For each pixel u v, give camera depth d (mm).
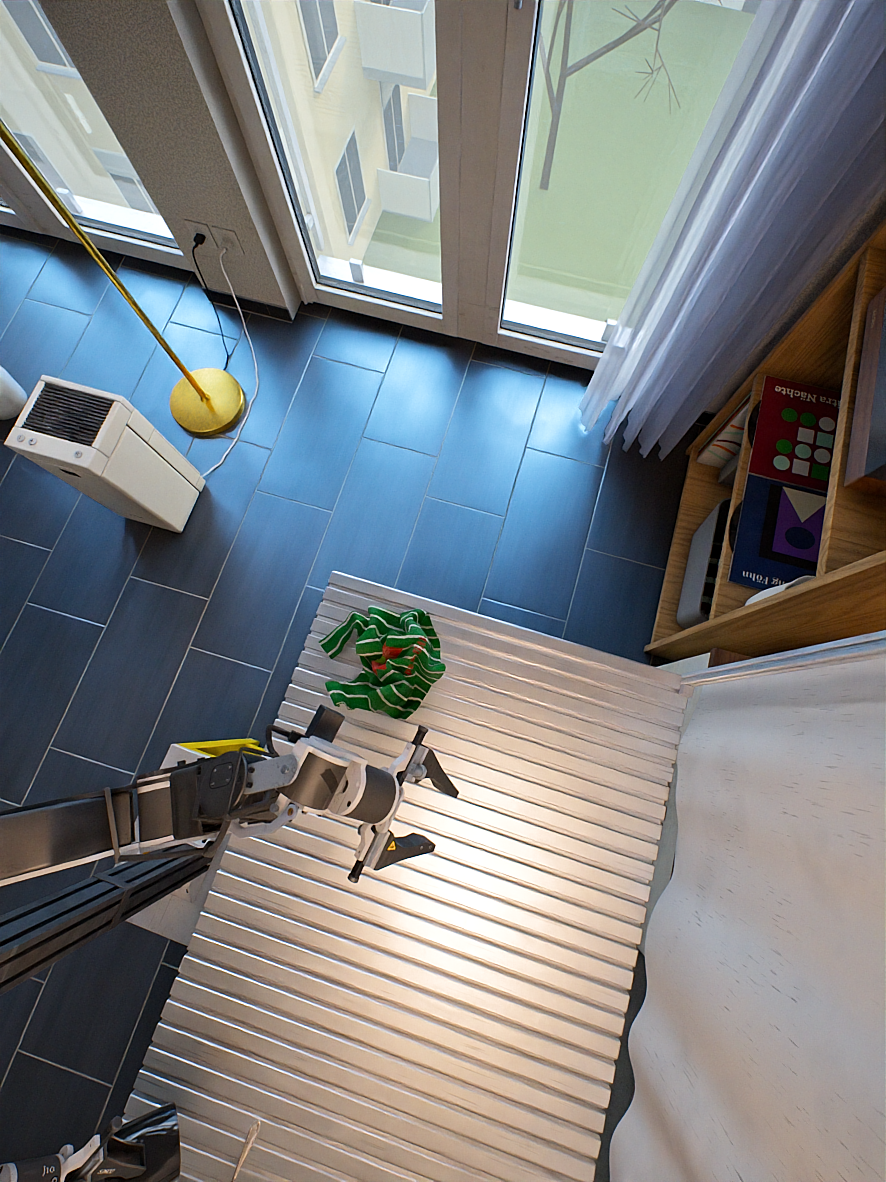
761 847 597
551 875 801
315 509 1766
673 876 793
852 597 856
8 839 455
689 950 662
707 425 1646
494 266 1555
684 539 1655
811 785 531
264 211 1607
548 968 771
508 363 1891
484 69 1121
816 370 1316
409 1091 741
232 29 1174
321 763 456
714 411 1753
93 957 1454
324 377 1889
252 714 1605
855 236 1131
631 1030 748
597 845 821
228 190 1492
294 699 871
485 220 1445
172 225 1681
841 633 1015
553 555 1713
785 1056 468
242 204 1523
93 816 511
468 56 1108
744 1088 512
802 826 534
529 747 846
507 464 1795
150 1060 752
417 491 1776
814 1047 445
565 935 781
